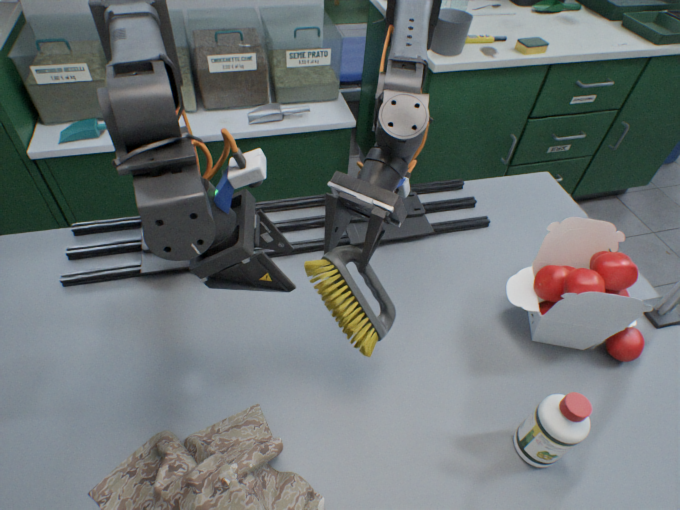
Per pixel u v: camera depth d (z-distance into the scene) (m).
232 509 0.530
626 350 0.755
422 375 0.752
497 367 0.769
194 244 0.399
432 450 0.668
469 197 1.050
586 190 2.219
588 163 2.094
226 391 0.714
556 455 0.617
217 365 0.744
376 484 0.632
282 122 1.712
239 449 0.643
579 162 2.050
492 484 0.640
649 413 0.727
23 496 0.599
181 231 0.387
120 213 1.802
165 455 0.619
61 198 1.683
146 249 0.863
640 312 0.670
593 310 0.688
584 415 0.561
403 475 0.642
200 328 0.791
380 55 1.929
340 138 1.816
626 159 2.124
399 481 0.636
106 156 1.608
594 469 0.662
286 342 0.781
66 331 0.773
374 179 0.593
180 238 0.391
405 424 0.693
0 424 0.661
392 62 0.634
